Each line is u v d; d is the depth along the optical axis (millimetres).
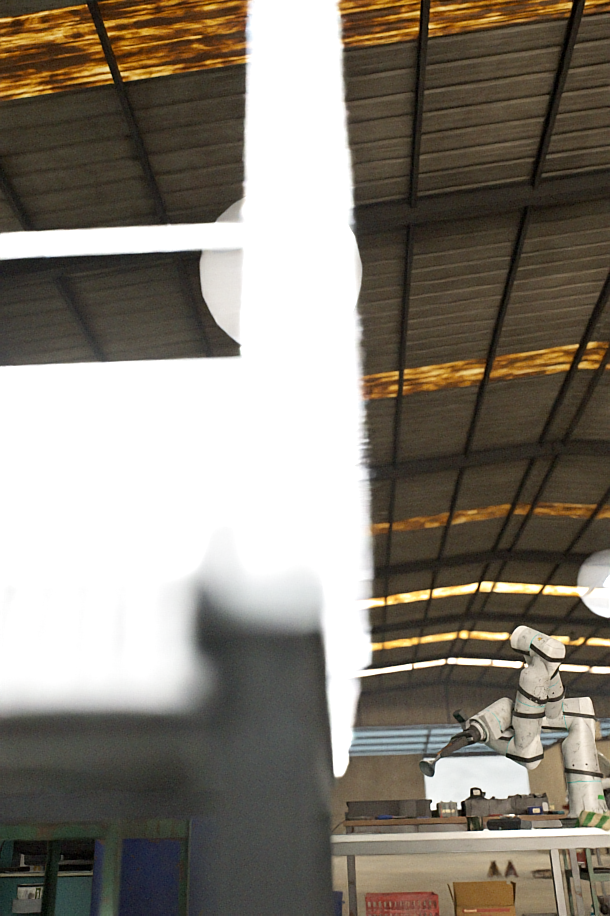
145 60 6453
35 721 284
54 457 1614
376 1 6221
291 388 334
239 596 290
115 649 254
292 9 436
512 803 5823
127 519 1548
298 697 284
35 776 964
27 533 1545
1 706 286
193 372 1646
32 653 254
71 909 4193
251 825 267
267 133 388
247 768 275
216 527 304
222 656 291
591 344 11314
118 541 1531
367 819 5621
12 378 1653
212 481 1578
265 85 402
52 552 1527
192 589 292
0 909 4217
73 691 254
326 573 293
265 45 415
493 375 11776
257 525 303
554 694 3006
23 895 4085
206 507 307
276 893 258
